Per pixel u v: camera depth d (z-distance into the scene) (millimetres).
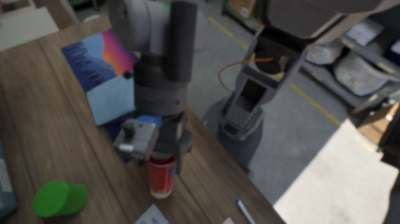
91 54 650
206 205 431
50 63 619
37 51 642
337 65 1637
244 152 1219
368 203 1261
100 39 691
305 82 1790
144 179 452
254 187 459
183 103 282
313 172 1346
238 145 1241
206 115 1343
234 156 1201
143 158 214
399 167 243
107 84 581
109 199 425
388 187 1325
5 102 535
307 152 1422
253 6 1919
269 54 533
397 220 184
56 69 607
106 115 521
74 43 672
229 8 2131
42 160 459
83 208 413
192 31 210
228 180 463
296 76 1823
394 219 188
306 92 1727
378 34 1414
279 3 359
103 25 735
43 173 444
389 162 254
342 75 1563
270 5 374
